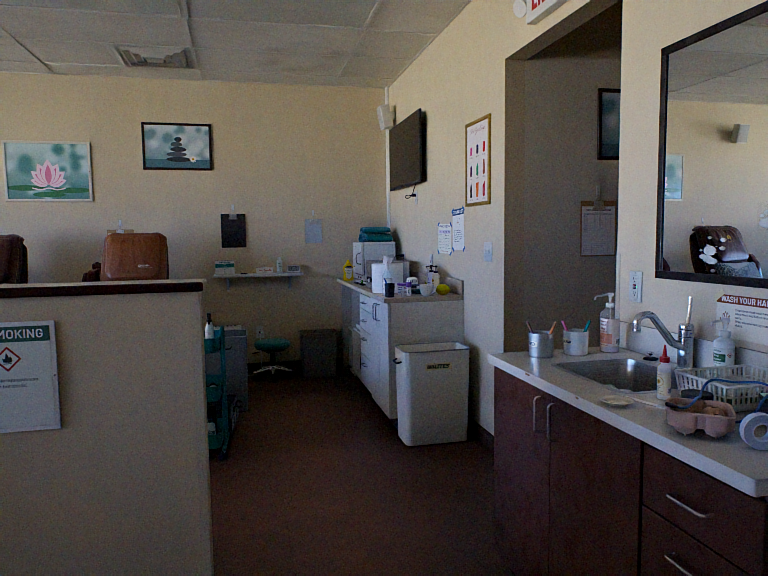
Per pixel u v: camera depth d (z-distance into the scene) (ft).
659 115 6.607
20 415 5.280
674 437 4.152
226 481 10.389
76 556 5.523
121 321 5.433
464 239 12.741
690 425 4.092
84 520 5.511
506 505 6.996
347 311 18.965
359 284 15.871
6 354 5.212
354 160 18.817
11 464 5.328
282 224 18.482
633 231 7.204
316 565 7.685
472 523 8.744
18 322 5.214
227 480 10.431
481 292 11.924
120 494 5.564
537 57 10.640
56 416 5.351
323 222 18.766
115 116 17.139
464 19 12.300
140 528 5.632
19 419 5.281
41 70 16.329
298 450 11.852
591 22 10.817
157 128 17.395
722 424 4.012
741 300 5.654
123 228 17.449
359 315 17.248
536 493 6.244
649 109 6.846
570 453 5.549
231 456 11.579
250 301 18.465
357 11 12.383
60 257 17.133
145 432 5.566
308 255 18.749
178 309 5.537
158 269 15.380
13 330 5.208
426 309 12.720
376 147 18.941
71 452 5.434
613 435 4.880
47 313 5.287
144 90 17.253
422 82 15.260
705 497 3.929
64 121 16.850
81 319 5.355
